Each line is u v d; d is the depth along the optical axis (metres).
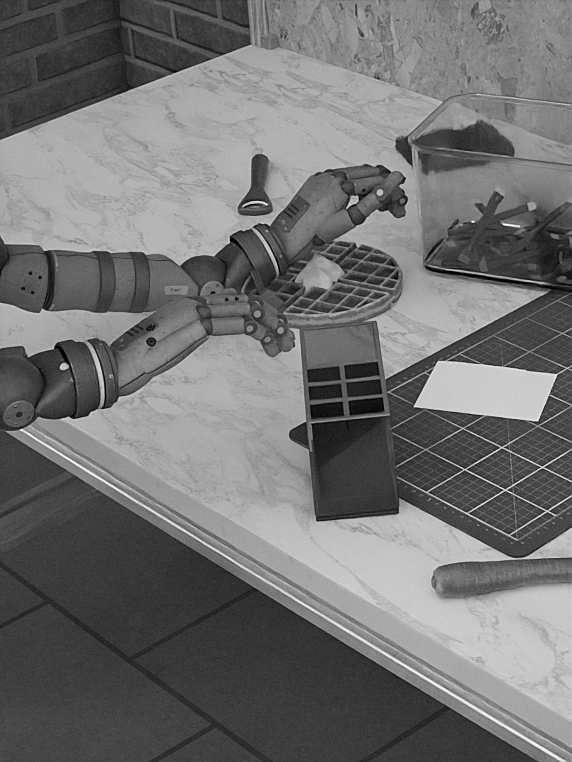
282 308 1.926
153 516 1.845
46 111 3.202
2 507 2.708
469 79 2.466
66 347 1.593
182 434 1.849
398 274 2.069
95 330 2.042
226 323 1.613
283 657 2.743
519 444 1.787
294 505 1.732
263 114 2.523
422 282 2.085
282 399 1.893
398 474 1.758
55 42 3.168
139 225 2.257
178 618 2.839
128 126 2.520
